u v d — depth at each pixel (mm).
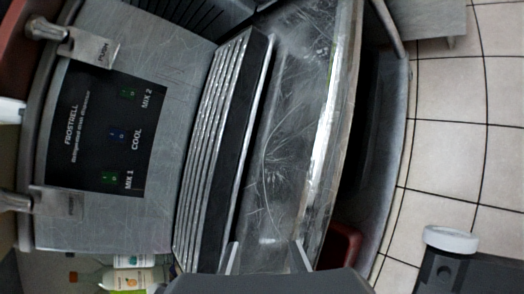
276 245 207
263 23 332
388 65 663
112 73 237
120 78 247
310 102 212
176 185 333
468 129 547
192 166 303
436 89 661
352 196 522
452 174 574
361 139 706
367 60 615
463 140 558
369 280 716
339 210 719
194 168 289
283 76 256
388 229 722
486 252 411
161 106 299
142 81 271
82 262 427
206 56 339
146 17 253
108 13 211
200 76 338
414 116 727
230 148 247
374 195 630
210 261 244
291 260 131
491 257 352
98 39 182
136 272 453
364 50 571
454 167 572
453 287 356
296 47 247
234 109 244
